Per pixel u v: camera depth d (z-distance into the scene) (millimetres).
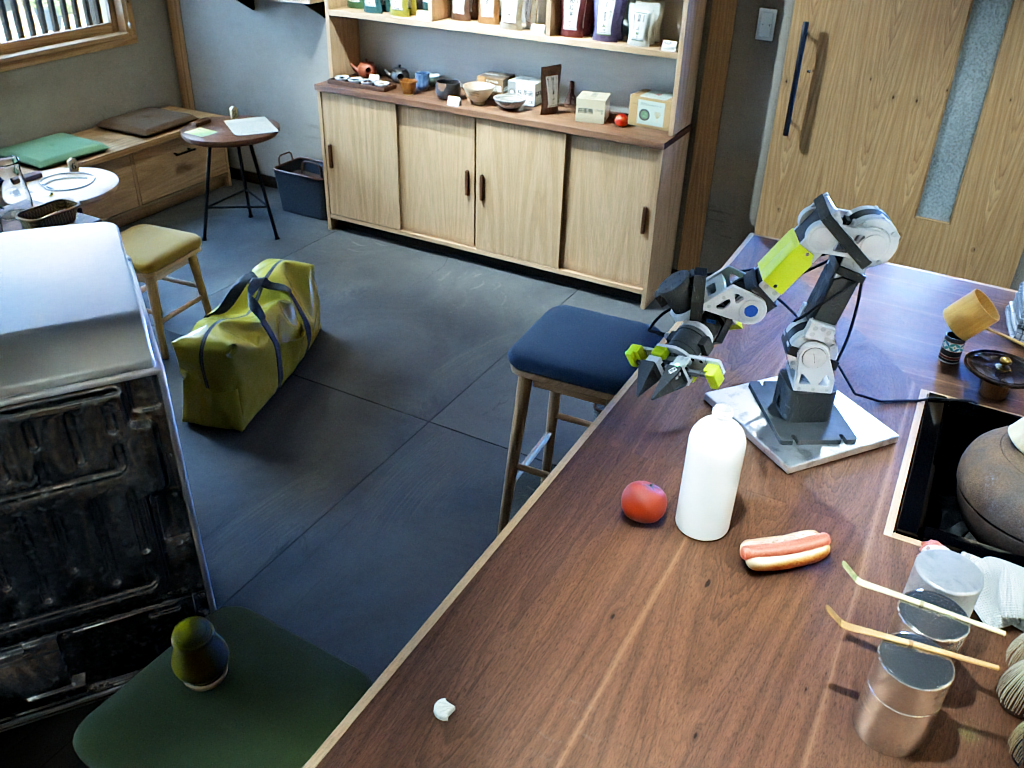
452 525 2642
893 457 1385
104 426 1711
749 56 3517
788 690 993
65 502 1752
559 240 3961
